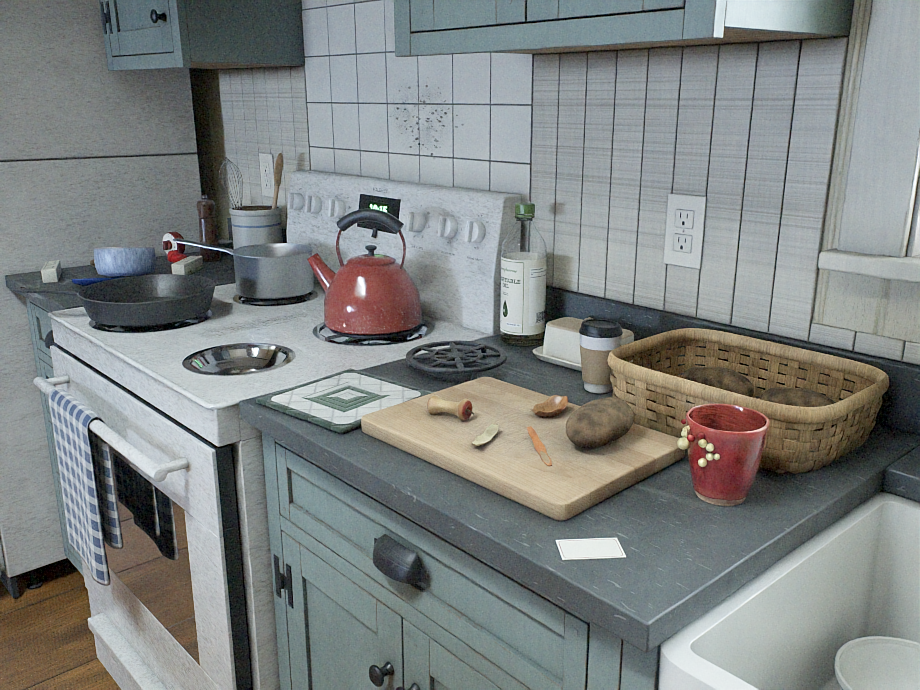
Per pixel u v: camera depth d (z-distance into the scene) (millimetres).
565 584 797
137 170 2315
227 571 1348
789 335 1251
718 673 717
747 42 1215
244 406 1250
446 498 953
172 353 1504
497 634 962
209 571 1362
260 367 1521
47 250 2205
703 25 922
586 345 1263
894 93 1075
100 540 1554
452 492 967
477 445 1020
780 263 1240
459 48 1211
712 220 1309
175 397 1353
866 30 1103
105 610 1892
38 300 1959
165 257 2378
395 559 1050
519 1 1110
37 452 2299
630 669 804
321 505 1219
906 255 1118
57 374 1799
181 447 1349
